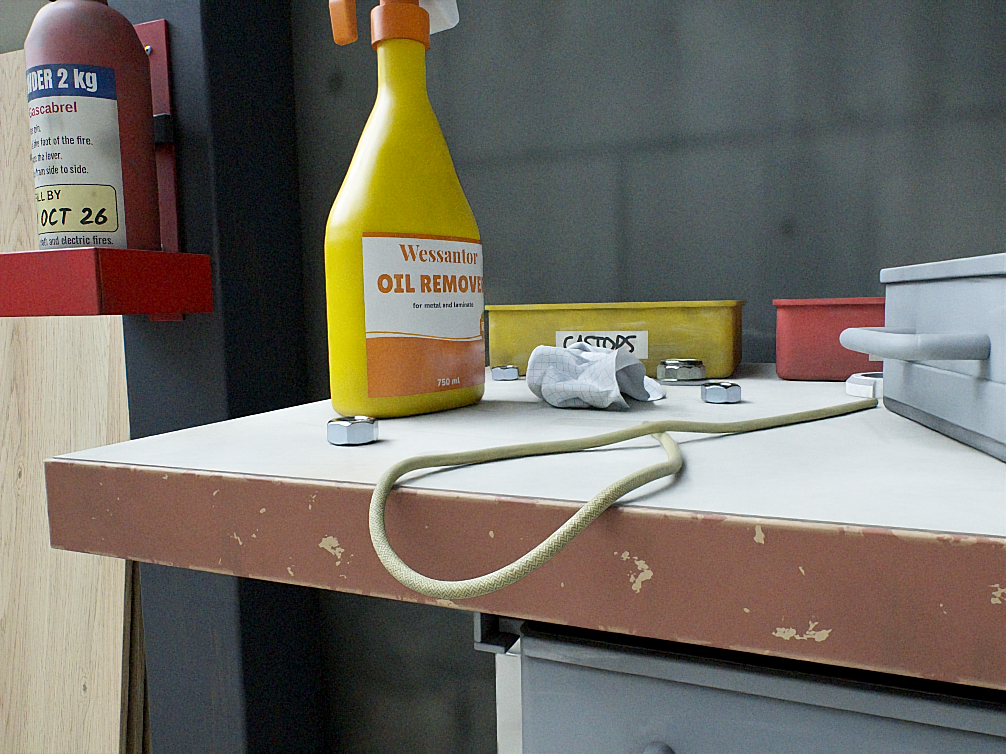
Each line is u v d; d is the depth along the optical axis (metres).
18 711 1.047
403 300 0.410
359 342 0.405
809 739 0.226
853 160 0.712
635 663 0.242
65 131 0.712
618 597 0.232
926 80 0.683
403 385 0.413
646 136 0.782
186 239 0.836
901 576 0.201
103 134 0.722
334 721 1.013
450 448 0.327
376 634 0.973
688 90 0.762
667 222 0.783
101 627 0.991
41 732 1.029
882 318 0.533
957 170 0.681
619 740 0.249
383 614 0.966
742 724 0.233
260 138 0.881
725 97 0.749
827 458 0.291
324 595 0.999
